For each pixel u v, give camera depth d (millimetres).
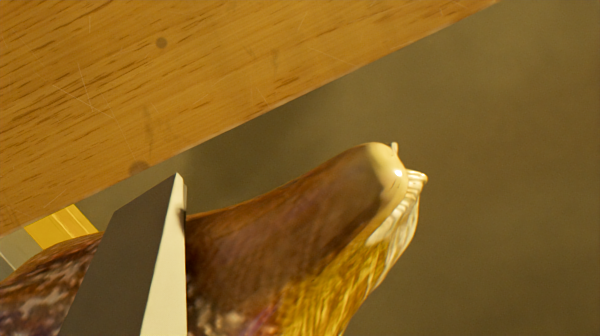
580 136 1294
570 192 1319
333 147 1367
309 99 1354
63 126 481
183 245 143
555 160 1310
